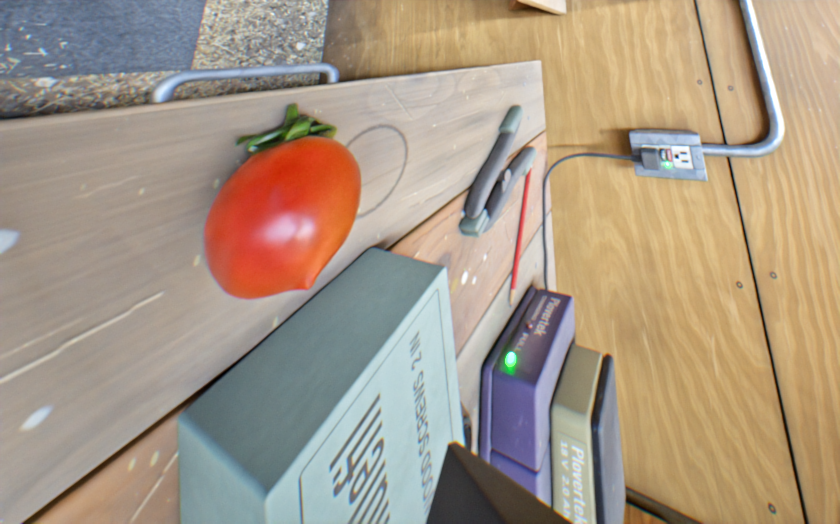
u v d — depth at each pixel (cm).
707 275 41.9
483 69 35.4
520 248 35.5
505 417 24.7
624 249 46.8
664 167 42.7
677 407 40.4
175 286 11.9
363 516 11.1
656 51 50.8
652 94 49.7
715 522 36.7
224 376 12.5
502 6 66.1
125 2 58.0
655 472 39.9
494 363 27.0
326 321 14.3
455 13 71.4
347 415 11.1
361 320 14.1
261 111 15.3
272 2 81.0
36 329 9.3
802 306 37.4
